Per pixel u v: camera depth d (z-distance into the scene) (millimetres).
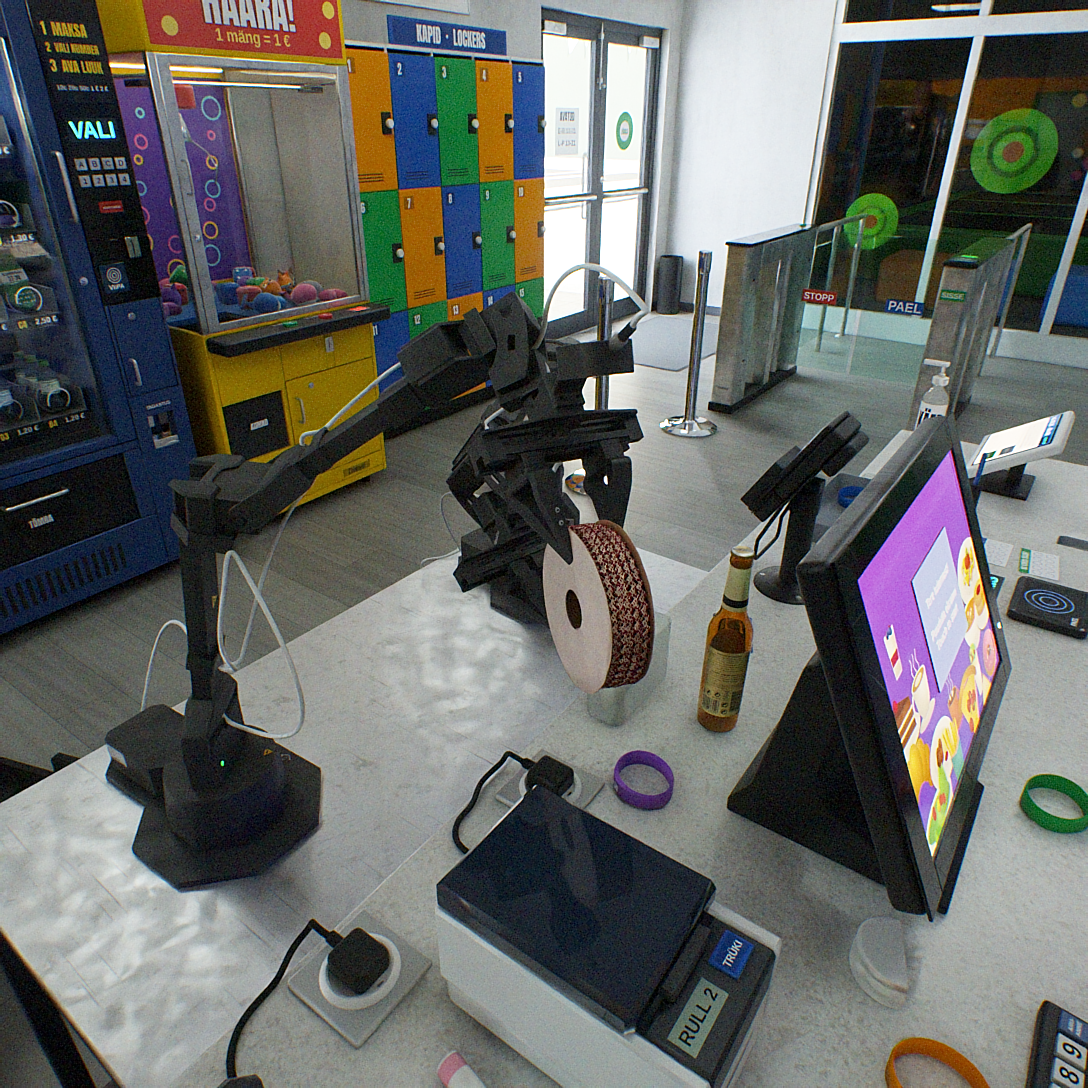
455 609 1334
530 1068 583
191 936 799
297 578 2939
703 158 6482
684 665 1016
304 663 1200
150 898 837
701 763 861
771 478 1099
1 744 2153
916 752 604
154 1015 728
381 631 1276
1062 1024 588
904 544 638
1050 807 809
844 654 539
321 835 912
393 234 3786
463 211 4128
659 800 797
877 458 2042
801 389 5051
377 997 618
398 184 3728
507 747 1042
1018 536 1339
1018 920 694
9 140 2322
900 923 659
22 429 2559
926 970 653
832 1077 579
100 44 2252
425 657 1215
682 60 6283
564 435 675
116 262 2454
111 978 759
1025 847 764
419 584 1405
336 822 929
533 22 4828
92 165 2320
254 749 920
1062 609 1117
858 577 547
